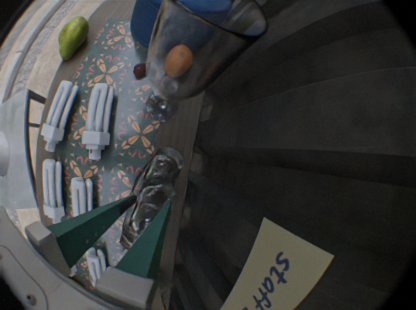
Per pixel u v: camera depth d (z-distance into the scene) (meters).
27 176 0.225
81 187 0.160
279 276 0.065
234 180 0.172
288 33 0.090
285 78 0.117
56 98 0.133
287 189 0.103
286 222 0.090
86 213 0.064
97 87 0.161
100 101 0.165
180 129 0.255
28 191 0.224
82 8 0.623
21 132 0.206
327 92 0.063
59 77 0.154
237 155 0.164
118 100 0.208
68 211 0.176
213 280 0.138
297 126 0.085
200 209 0.201
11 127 0.173
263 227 0.093
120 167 0.217
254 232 0.101
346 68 0.057
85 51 0.169
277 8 0.115
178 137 0.255
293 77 0.107
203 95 0.268
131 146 0.223
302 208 0.085
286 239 0.073
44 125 0.125
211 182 0.218
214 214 0.164
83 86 0.179
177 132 0.253
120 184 0.218
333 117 0.060
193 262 0.189
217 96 0.258
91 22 0.157
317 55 0.080
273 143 0.103
